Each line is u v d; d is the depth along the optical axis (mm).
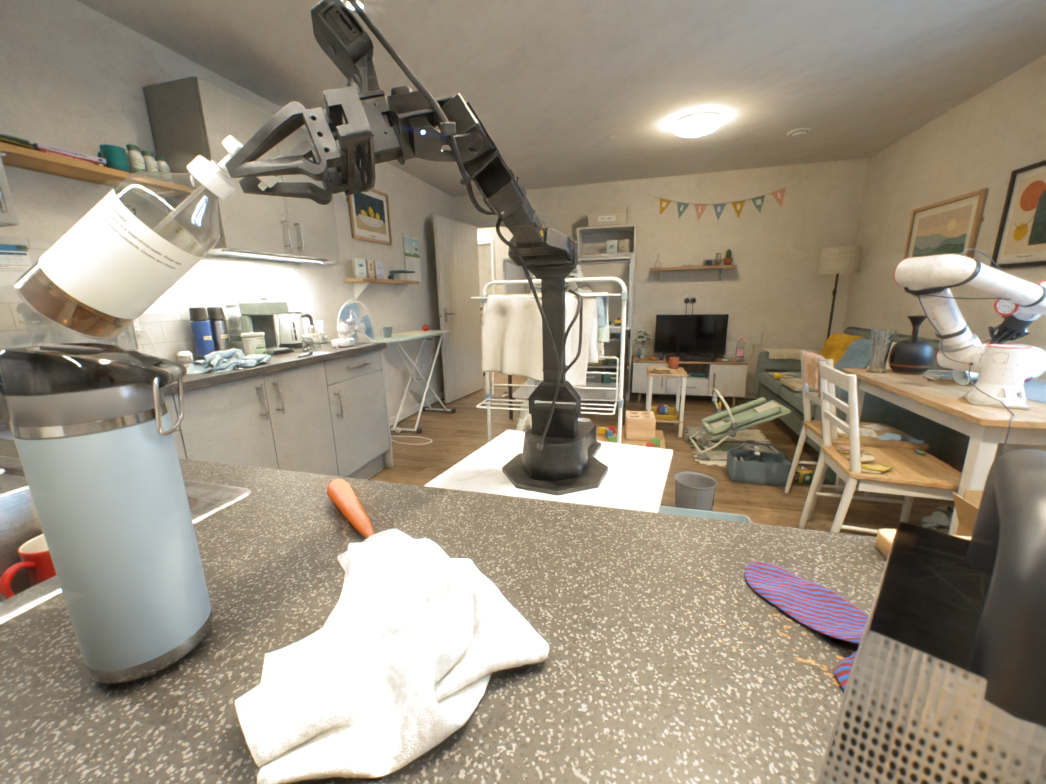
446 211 4951
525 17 1848
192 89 1847
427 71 2269
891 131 3296
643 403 4625
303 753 257
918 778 111
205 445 1680
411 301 4272
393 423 4019
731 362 4282
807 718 281
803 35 2026
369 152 355
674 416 3522
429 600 376
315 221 2528
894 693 112
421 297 4466
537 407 829
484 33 1954
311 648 339
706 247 4481
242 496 617
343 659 297
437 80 2366
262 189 382
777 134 3304
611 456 936
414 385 4402
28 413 260
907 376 2143
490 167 456
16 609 394
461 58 2154
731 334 4607
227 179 353
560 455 789
